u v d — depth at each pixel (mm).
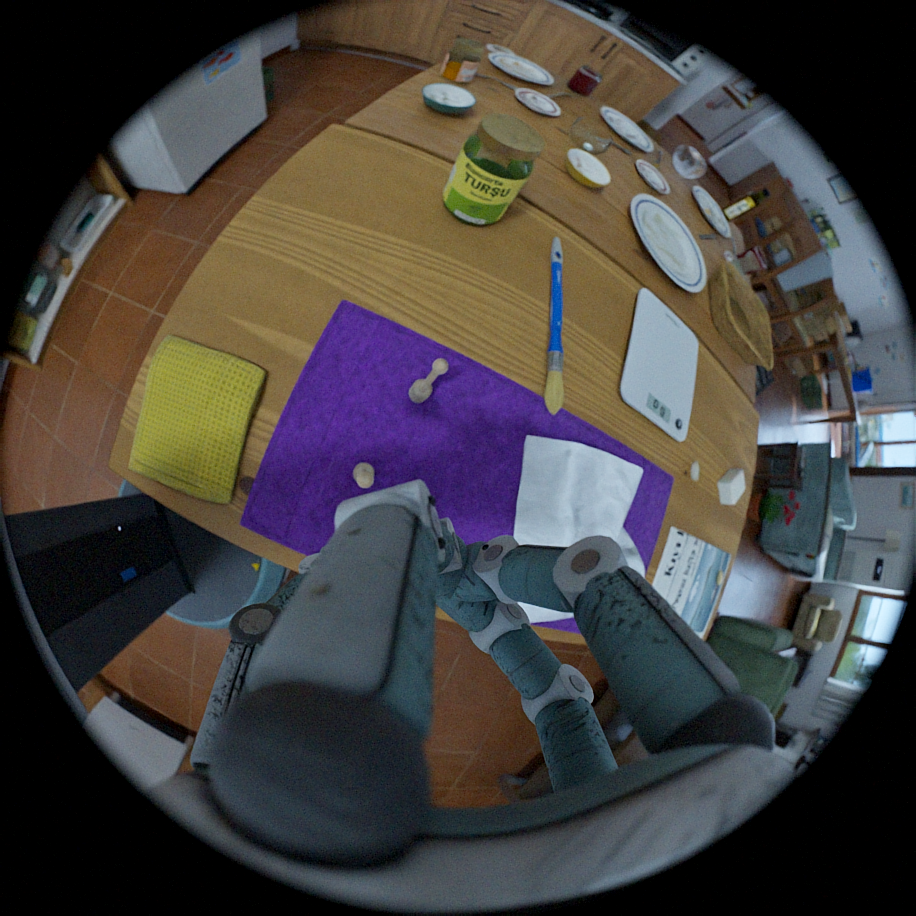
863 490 2200
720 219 656
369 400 333
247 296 295
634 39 591
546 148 457
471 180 295
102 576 334
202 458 270
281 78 880
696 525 497
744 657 1172
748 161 1757
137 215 722
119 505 458
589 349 426
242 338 295
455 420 360
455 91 377
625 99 976
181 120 444
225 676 51
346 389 326
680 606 486
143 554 497
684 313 538
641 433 452
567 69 921
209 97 461
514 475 380
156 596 487
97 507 379
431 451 351
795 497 1608
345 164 327
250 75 521
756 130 1324
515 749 1203
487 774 1155
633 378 428
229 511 287
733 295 610
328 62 961
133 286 762
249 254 293
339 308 324
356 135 330
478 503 366
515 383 384
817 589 2483
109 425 749
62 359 632
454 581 98
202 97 432
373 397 334
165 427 256
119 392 766
